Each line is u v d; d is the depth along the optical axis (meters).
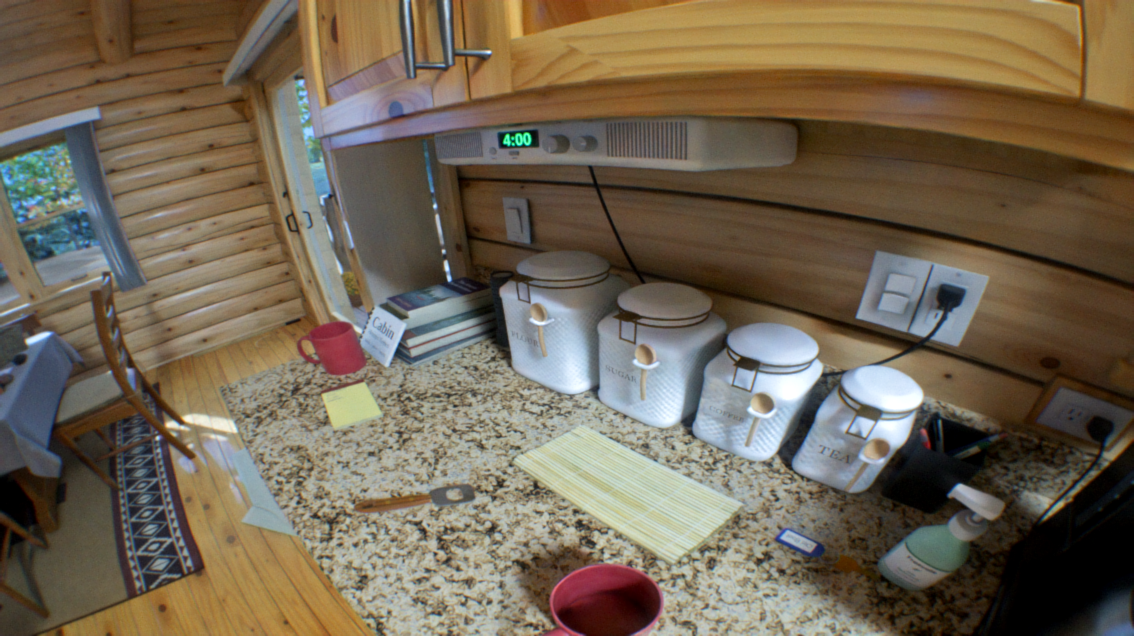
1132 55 0.057
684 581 0.362
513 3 0.247
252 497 1.395
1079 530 0.202
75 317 1.872
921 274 0.419
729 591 0.344
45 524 0.997
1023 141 0.125
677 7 0.179
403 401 0.674
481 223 0.965
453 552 0.407
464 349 0.829
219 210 2.332
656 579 0.368
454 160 0.496
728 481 0.490
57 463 0.864
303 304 2.986
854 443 0.412
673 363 0.521
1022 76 0.098
